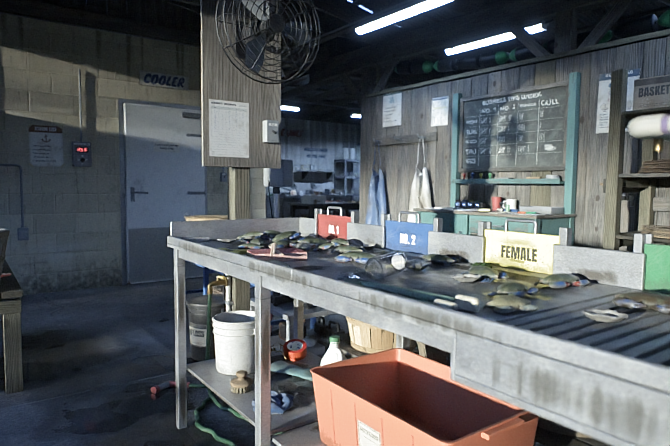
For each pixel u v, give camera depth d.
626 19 6.443
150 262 5.814
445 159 5.016
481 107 4.606
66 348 3.507
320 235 2.618
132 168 5.635
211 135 2.528
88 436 2.293
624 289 1.381
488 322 0.912
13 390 2.754
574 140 3.885
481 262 1.705
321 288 1.338
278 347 2.677
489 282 1.445
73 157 5.275
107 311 4.528
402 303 1.090
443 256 1.777
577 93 3.867
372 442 1.459
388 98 5.646
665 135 0.859
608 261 1.432
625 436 0.727
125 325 4.088
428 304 1.034
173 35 5.782
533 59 4.194
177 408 2.368
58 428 2.365
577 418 0.783
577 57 3.913
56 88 5.198
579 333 0.961
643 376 0.704
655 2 6.051
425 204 5.111
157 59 5.763
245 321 2.472
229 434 2.324
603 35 3.811
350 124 12.658
